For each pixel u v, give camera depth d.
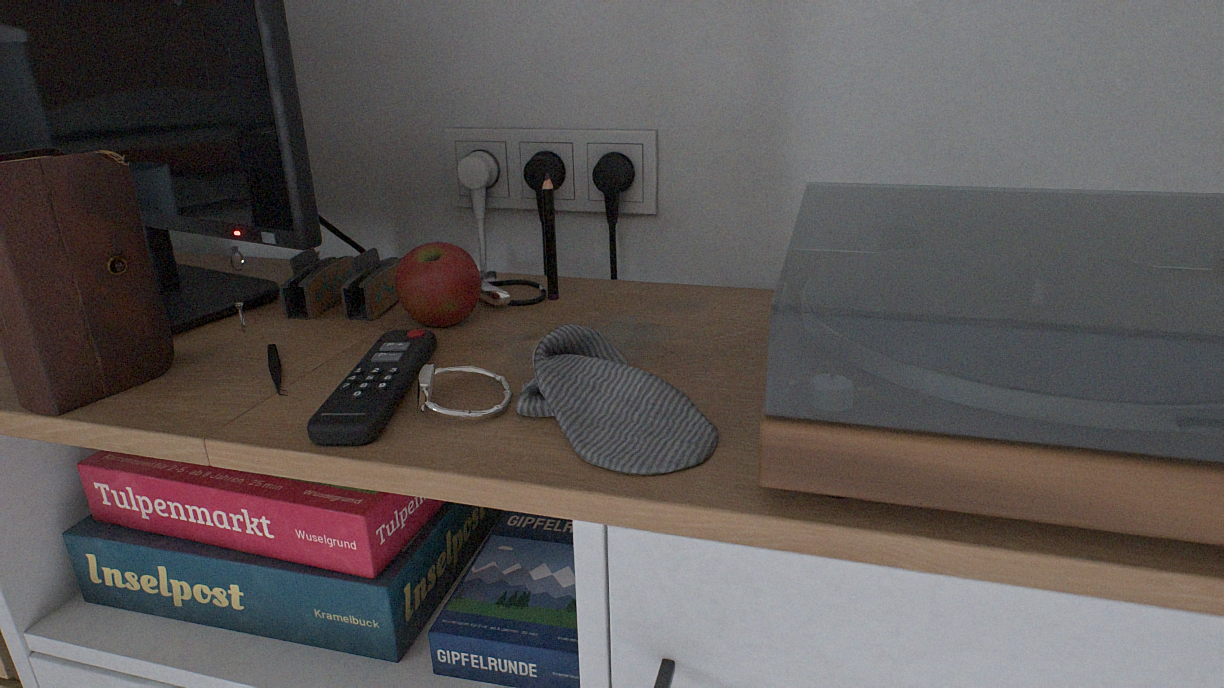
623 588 0.434
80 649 0.608
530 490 0.422
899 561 0.377
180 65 0.551
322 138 0.847
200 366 0.584
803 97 0.699
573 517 0.421
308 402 0.522
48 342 0.497
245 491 0.578
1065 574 0.356
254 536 0.588
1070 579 0.356
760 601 0.412
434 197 0.836
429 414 0.501
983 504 0.357
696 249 0.777
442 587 0.645
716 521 0.397
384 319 0.674
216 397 0.532
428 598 0.621
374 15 0.781
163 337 0.560
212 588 0.605
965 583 0.376
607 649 0.456
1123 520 0.342
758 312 0.672
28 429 0.518
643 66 0.728
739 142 0.729
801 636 0.413
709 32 0.701
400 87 0.801
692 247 0.778
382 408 0.479
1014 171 0.675
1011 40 0.641
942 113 0.674
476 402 0.517
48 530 0.636
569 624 0.562
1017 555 0.359
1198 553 0.354
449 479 0.435
